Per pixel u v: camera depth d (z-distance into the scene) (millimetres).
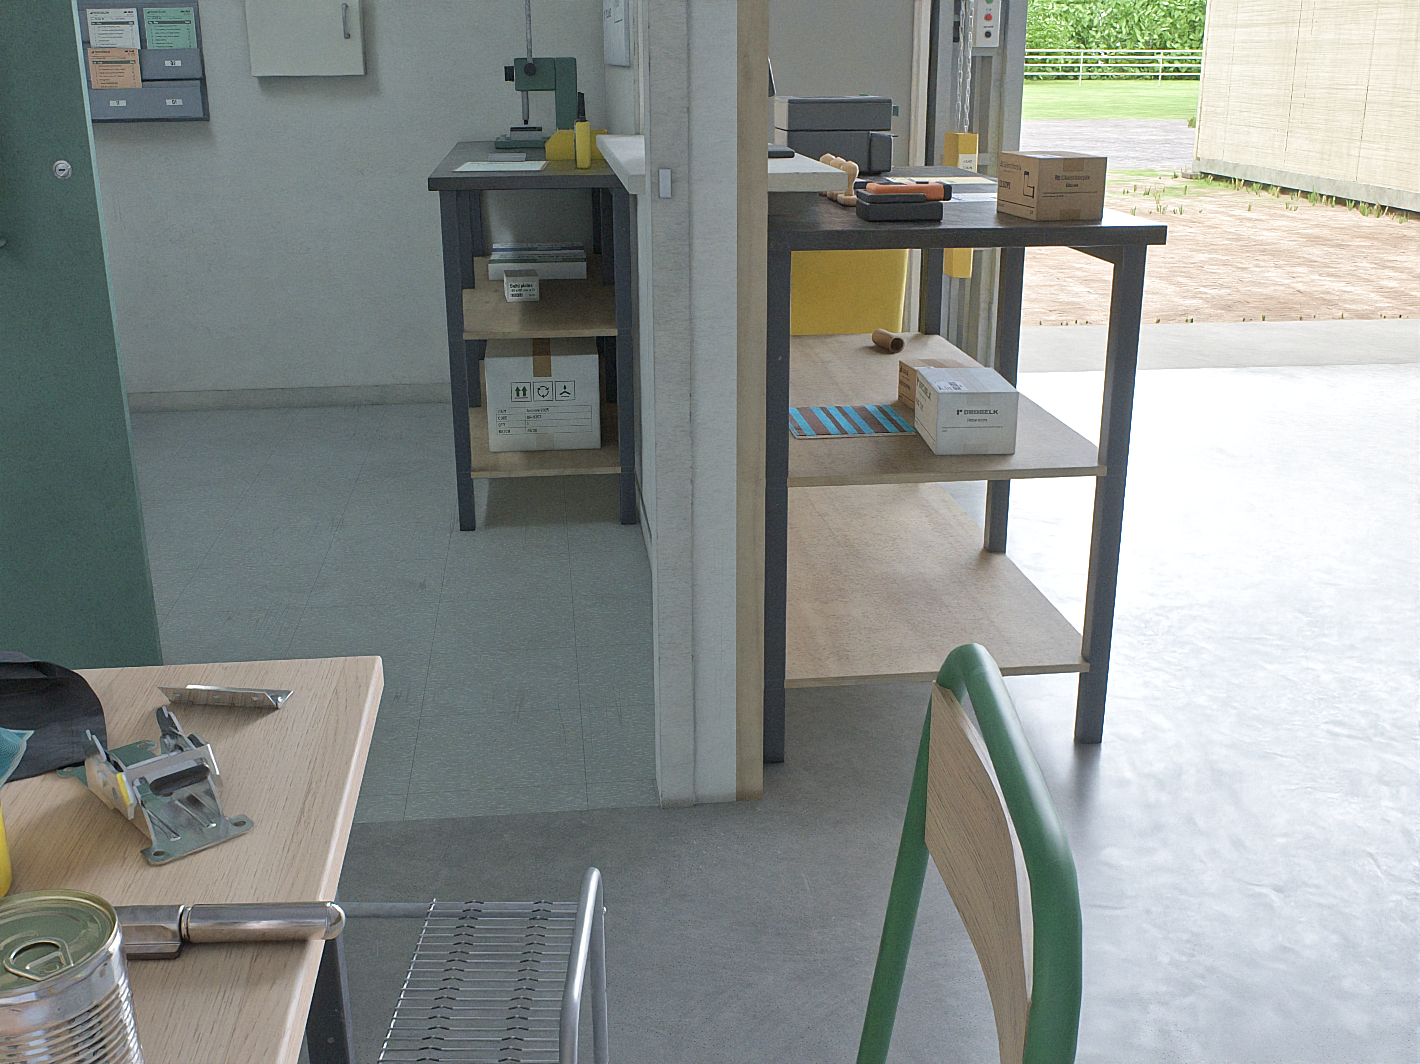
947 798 918
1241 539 3668
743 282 2123
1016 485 4130
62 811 884
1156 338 6237
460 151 4363
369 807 2379
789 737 2621
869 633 2668
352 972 1951
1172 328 6462
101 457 2045
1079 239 2274
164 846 841
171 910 746
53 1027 546
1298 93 12212
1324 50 11768
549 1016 1862
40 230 1937
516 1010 1873
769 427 2329
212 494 4075
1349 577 3399
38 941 569
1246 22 13048
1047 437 2598
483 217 4950
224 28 4661
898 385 2873
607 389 4406
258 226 4872
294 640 3058
